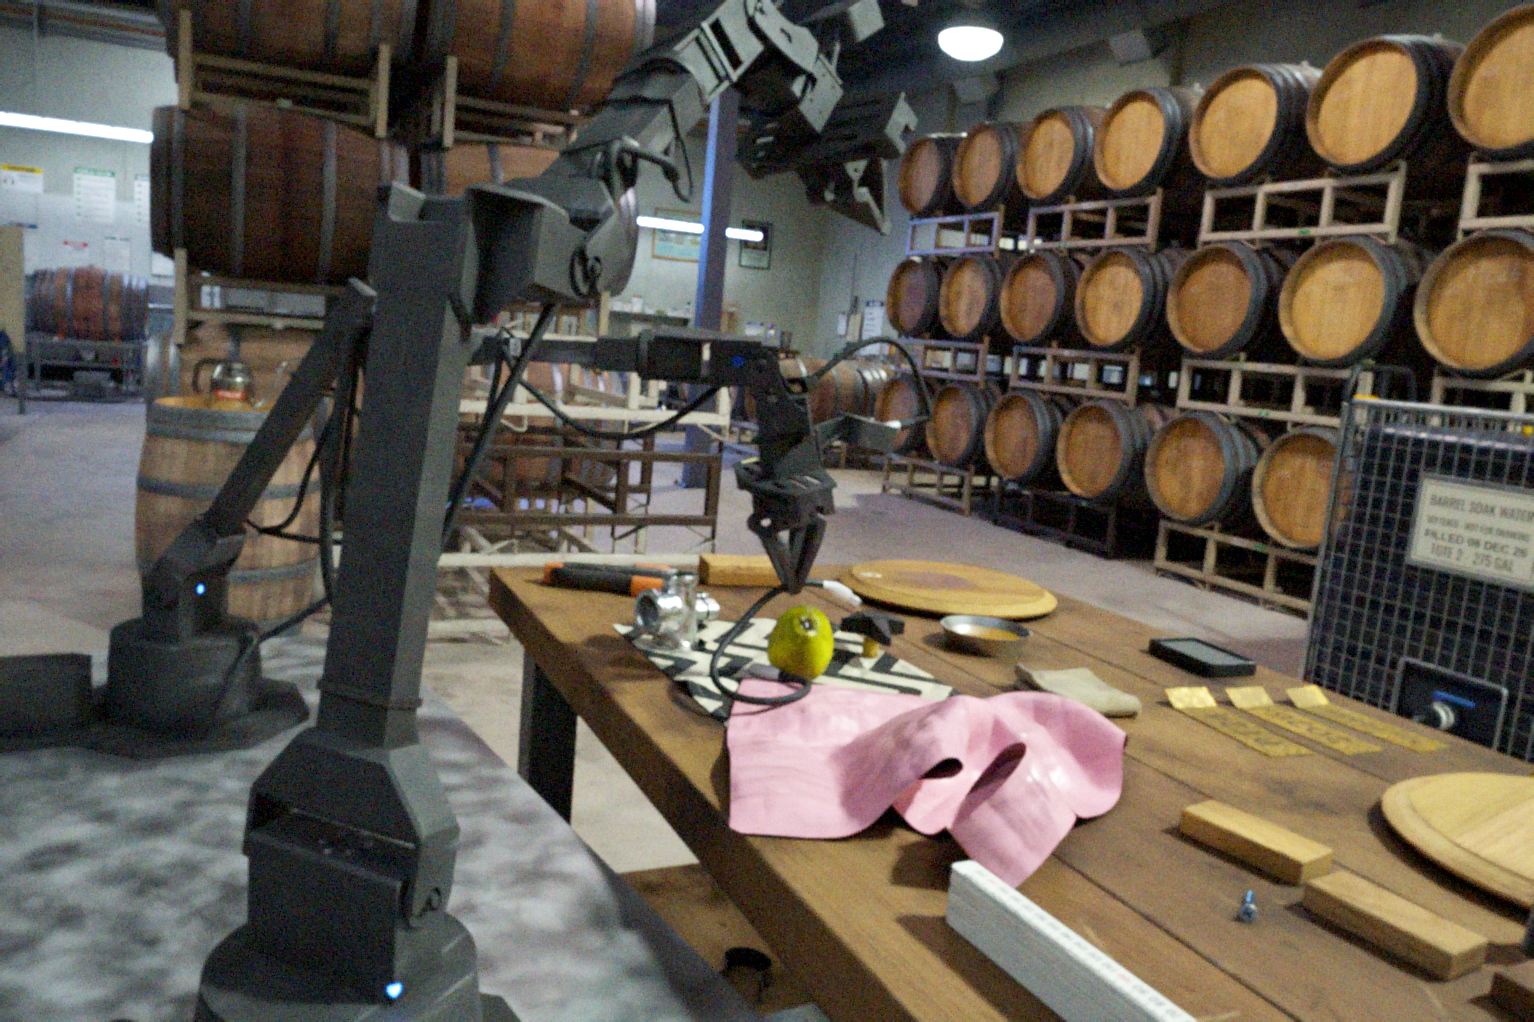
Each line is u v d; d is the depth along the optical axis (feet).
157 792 2.810
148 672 3.106
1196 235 22.782
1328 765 3.087
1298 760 3.108
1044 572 19.838
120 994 1.990
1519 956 2.097
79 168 39.835
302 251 14.562
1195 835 2.506
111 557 14.900
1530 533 9.900
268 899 1.682
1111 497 21.519
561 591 4.318
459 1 14.724
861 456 38.076
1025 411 23.765
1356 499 11.506
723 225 25.896
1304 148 18.157
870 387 33.716
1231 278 18.879
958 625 4.164
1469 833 2.490
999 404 24.413
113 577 13.896
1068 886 2.235
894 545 21.238
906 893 2.149
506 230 1.673
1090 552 22.435
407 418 1.643
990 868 2.161
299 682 3.722
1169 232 26.953
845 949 1.943
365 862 1.629
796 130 2.678
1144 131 20.741
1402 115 16.088
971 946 1.974
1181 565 21.847
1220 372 22.181
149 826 2.628
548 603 4.117
